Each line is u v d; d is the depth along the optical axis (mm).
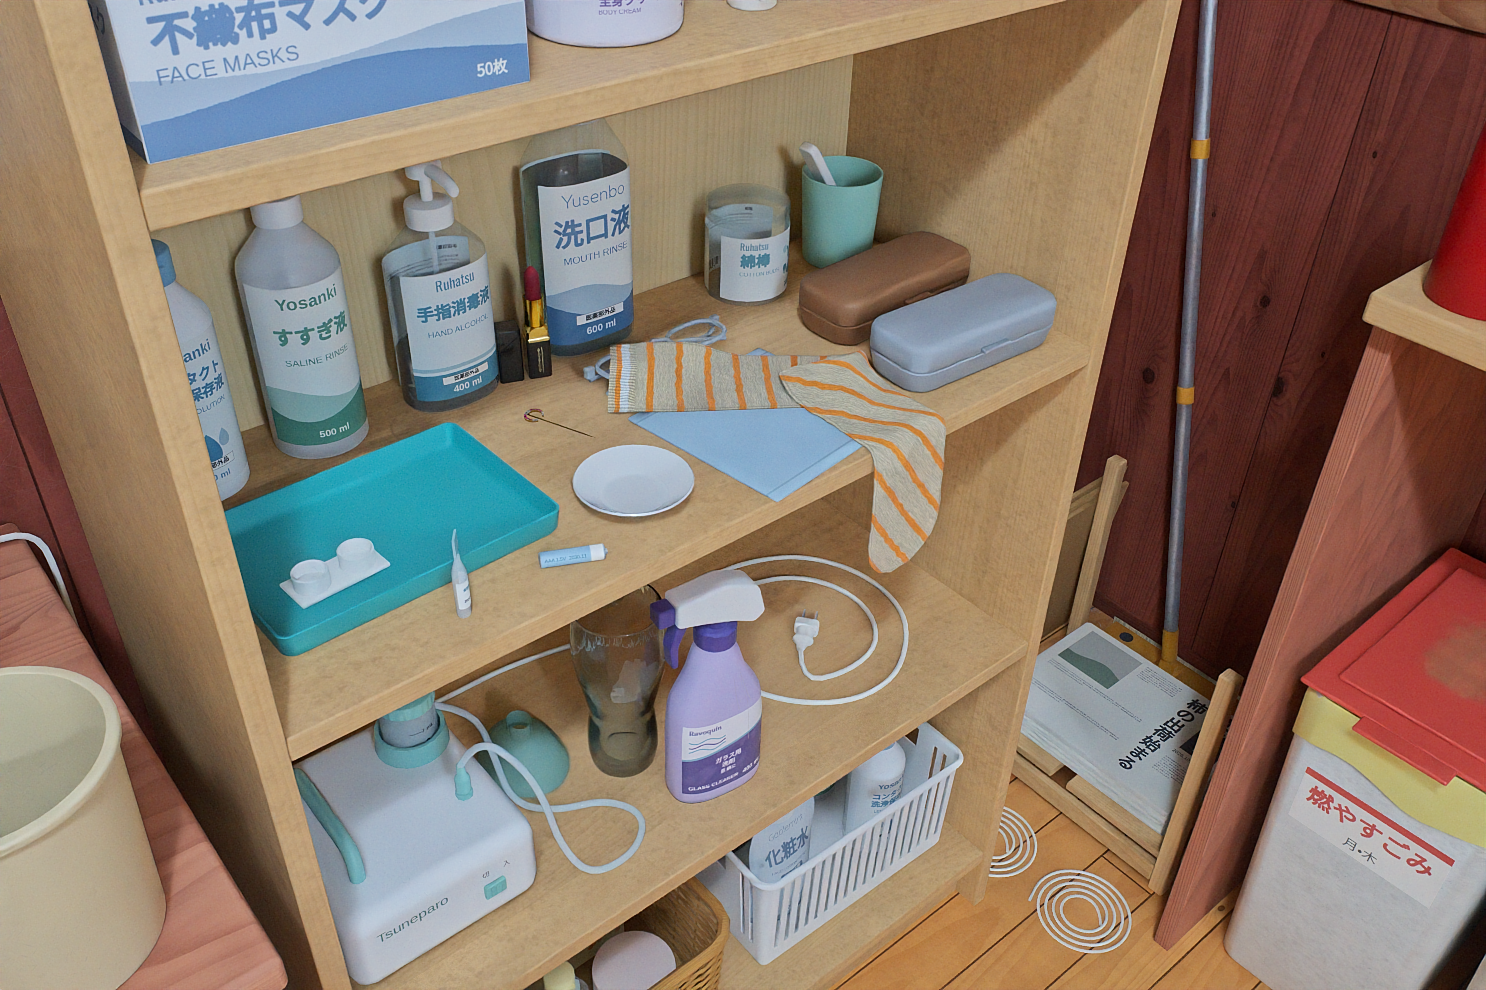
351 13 562
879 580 1356
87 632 964
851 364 1006
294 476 904
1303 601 1187
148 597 782
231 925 622
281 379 878
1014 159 1075
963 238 1153
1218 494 1729
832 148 1215
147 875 596
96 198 505
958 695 1236
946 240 1139
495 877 978
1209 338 1651
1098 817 1601
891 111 1164
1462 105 1315
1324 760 1266
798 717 1193
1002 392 1024
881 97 1167
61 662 763
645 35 681
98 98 488
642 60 667
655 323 1096
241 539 842
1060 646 1761
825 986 1433
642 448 915
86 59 479
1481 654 1266
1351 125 1410
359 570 809
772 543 1402
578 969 1337
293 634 744
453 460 921
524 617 791
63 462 858
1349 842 1283
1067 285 1081
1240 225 1558
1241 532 1723
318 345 869
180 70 528
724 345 1069
